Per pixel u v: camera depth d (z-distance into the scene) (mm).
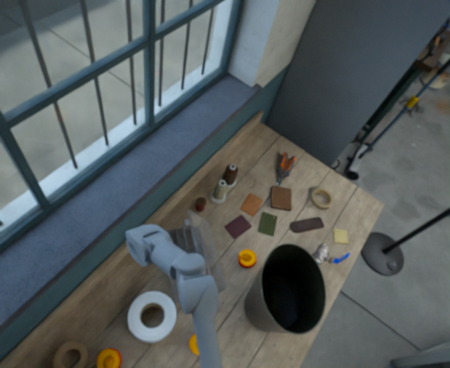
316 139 1848
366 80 1471
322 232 1481
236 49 1305
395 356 2106
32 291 846
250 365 1156
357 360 2053
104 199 1010
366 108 1555
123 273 1241
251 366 1155
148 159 1111
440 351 1707
